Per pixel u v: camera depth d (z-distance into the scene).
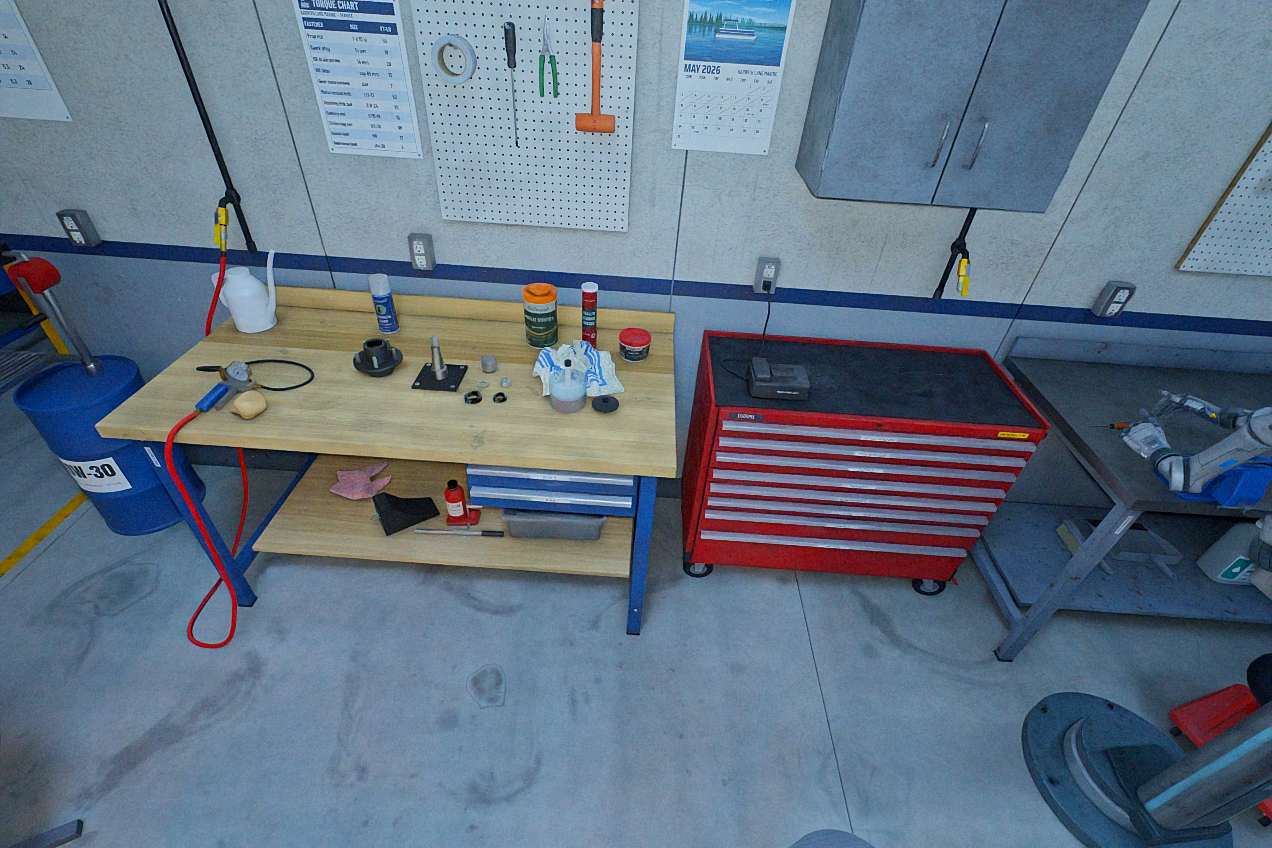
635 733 1.864
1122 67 1.587
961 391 1.903
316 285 2.112
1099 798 1.708
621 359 1.972
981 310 2.050
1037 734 1.884
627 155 1.763
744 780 1.772
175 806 1.641
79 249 2.069
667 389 1.845
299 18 1.604
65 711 1.826
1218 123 1.659
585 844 1.621
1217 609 2.129
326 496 2.338
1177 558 2.269
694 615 2.220
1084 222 1.847
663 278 2.032
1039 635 2.231
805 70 1.627
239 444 1.581
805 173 1.655
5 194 1.957
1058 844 1.682
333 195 1.907
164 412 1.623
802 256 1.959
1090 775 1.734
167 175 1.892
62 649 1.984
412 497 2.359
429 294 2.113
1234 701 1.964
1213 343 2.086
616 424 1.688
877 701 1.990
